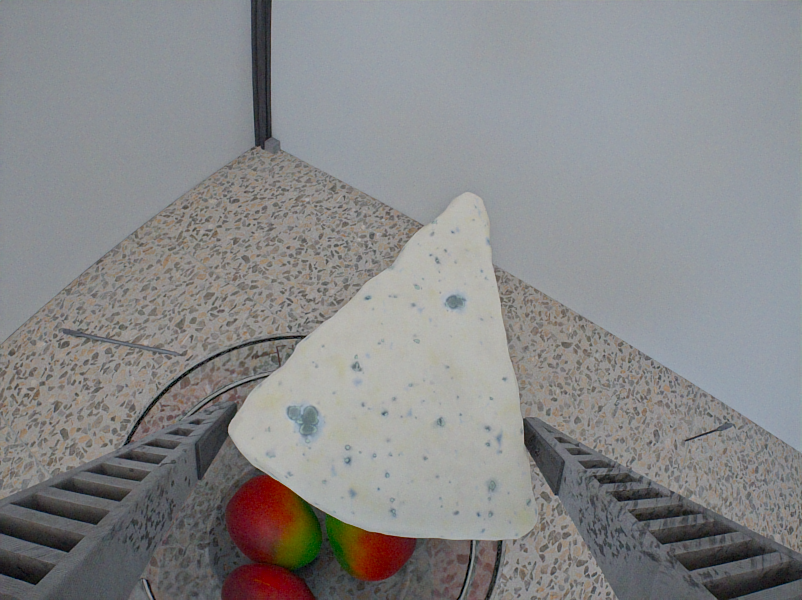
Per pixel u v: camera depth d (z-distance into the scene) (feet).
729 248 1.415
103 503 0.219
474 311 0.440
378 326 0.414
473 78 1.534
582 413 1.707
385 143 1.939
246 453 0.357
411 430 0.383
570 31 1.253
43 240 1.406
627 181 1.485
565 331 1.930
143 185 1.746
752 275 1.421
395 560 1.133
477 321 0.437
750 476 1.644
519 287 2.029
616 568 0.247
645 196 1.482
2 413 1.266
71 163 1.365
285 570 1.012
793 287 1.348
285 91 2.019
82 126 1.329
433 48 1.528
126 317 1.593
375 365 0.403
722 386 1.800
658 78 1.204
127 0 1.201
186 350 1.570
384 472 0.368
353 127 1.967
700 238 1.459
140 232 1.837
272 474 0.359
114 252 1.751
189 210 1.957
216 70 1.754
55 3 0.995
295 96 2.010
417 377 0.404
